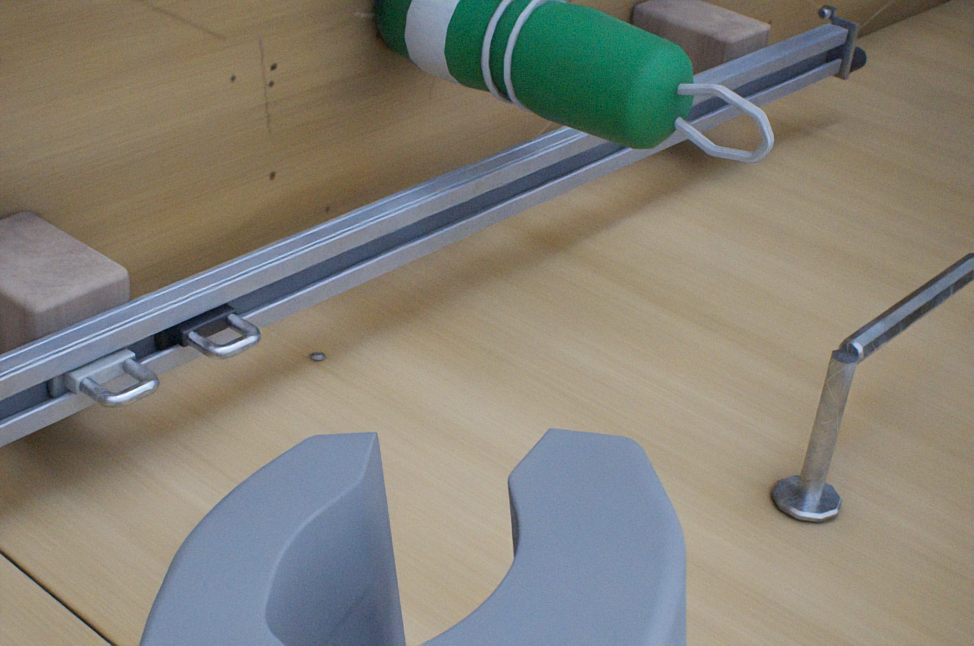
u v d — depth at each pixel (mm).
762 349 791
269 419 708
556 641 203
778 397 753
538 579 215
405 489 670
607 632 203
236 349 636
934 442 729
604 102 693
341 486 249
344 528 248
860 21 1208
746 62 921
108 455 676
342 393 730
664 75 685
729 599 622
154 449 682
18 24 623
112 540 627
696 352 783
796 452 714
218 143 740
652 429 722
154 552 623
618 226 897
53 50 642
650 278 846
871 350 642
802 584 633
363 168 830
